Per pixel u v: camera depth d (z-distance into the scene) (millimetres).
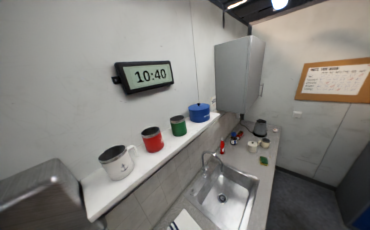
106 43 402
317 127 1424
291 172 1848
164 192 775
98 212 304
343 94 1178
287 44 1312
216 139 1322
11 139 290
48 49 309
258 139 1471
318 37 1150
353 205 1198
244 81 894
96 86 402
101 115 429
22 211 246
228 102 1057
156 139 479
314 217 1347
